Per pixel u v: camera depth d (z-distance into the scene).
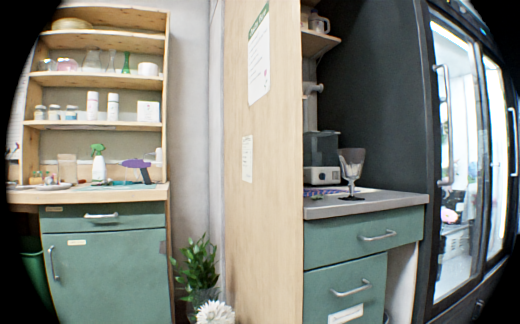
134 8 1.297
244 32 0.926
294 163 0.549
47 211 0.839
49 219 0.841
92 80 1.294
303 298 0.565
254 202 0.823
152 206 1.008
